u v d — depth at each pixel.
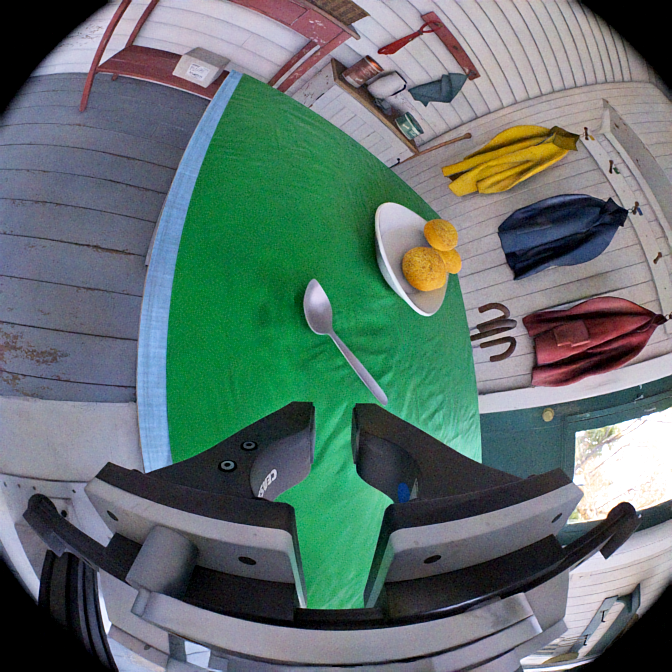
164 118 0.757
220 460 0.060
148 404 0.146
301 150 0.320
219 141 0.221
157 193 0.758
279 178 0.279
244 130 0.249
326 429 0.257
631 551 0.320
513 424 1.121
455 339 0.575
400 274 0.422
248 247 0.233
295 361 0.248
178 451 0.153
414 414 0.383
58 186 0.418
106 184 0.587
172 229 0.179
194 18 0.367
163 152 0.771
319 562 0.206
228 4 0.356
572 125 0.735
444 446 0.072
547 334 0.856
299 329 0.260
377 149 1.185
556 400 0.871
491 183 1.088
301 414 0.092
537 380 0.921
